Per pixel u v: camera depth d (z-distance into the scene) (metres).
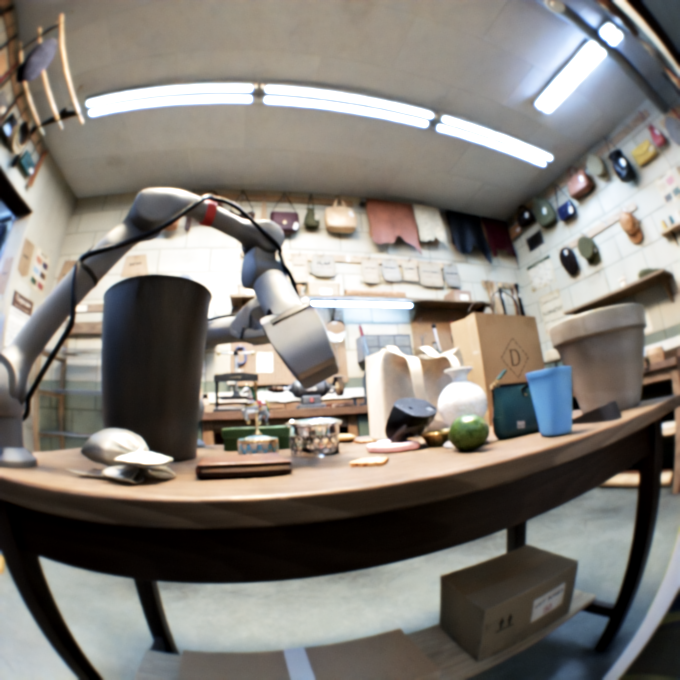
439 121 2.059
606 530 1.159
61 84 1.137
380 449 0.502
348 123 2.132
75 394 1.997
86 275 0.368
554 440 0.367
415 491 0.286
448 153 2.453
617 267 2.108
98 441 0.295
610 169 1.973
